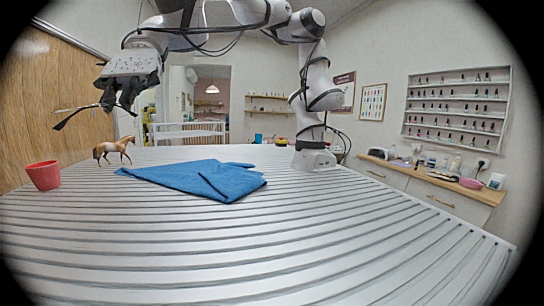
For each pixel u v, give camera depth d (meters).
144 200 0.360
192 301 0.140
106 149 0.558
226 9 1.533
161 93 2.186
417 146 1.084
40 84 0.352
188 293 0.150
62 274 0.122
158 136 1.713
